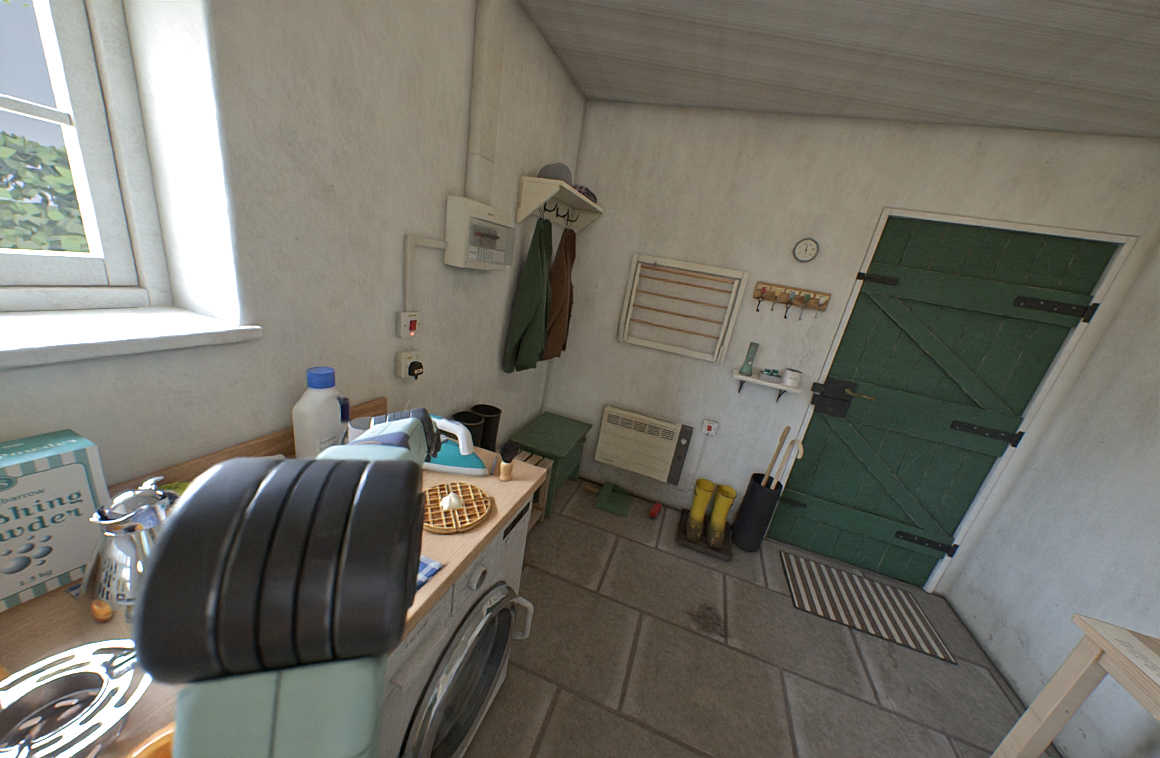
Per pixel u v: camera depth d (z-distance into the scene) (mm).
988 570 1986
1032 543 1796
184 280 846
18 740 415
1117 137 1570
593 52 1651
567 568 1938
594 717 1320
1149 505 1407
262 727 163
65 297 727
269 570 155
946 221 1800
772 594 2010
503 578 1078
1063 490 1721
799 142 1896
